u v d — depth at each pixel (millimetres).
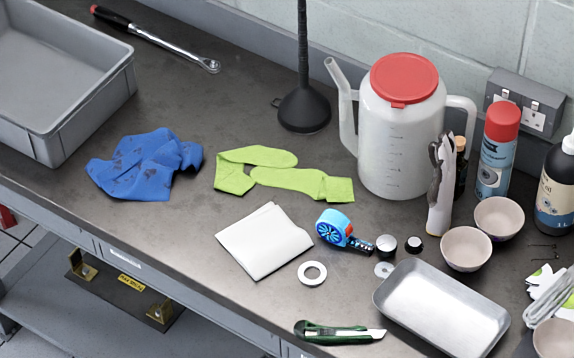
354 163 2379
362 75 2437
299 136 2433
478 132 2348
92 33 2491
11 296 3081
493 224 2255
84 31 2504
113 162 2365
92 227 2298
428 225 2241
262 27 2521
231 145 2421
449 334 2093
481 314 2119
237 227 2270
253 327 2204
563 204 2162
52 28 2573
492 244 2234
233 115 2478
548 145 2265
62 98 2519
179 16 2671
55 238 3206
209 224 2284
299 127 2421
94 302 3061
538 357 2061
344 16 2370
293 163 2379
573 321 2087
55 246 3187
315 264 2203
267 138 2431
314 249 2237
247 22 2540
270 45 2548
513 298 2150
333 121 2459
